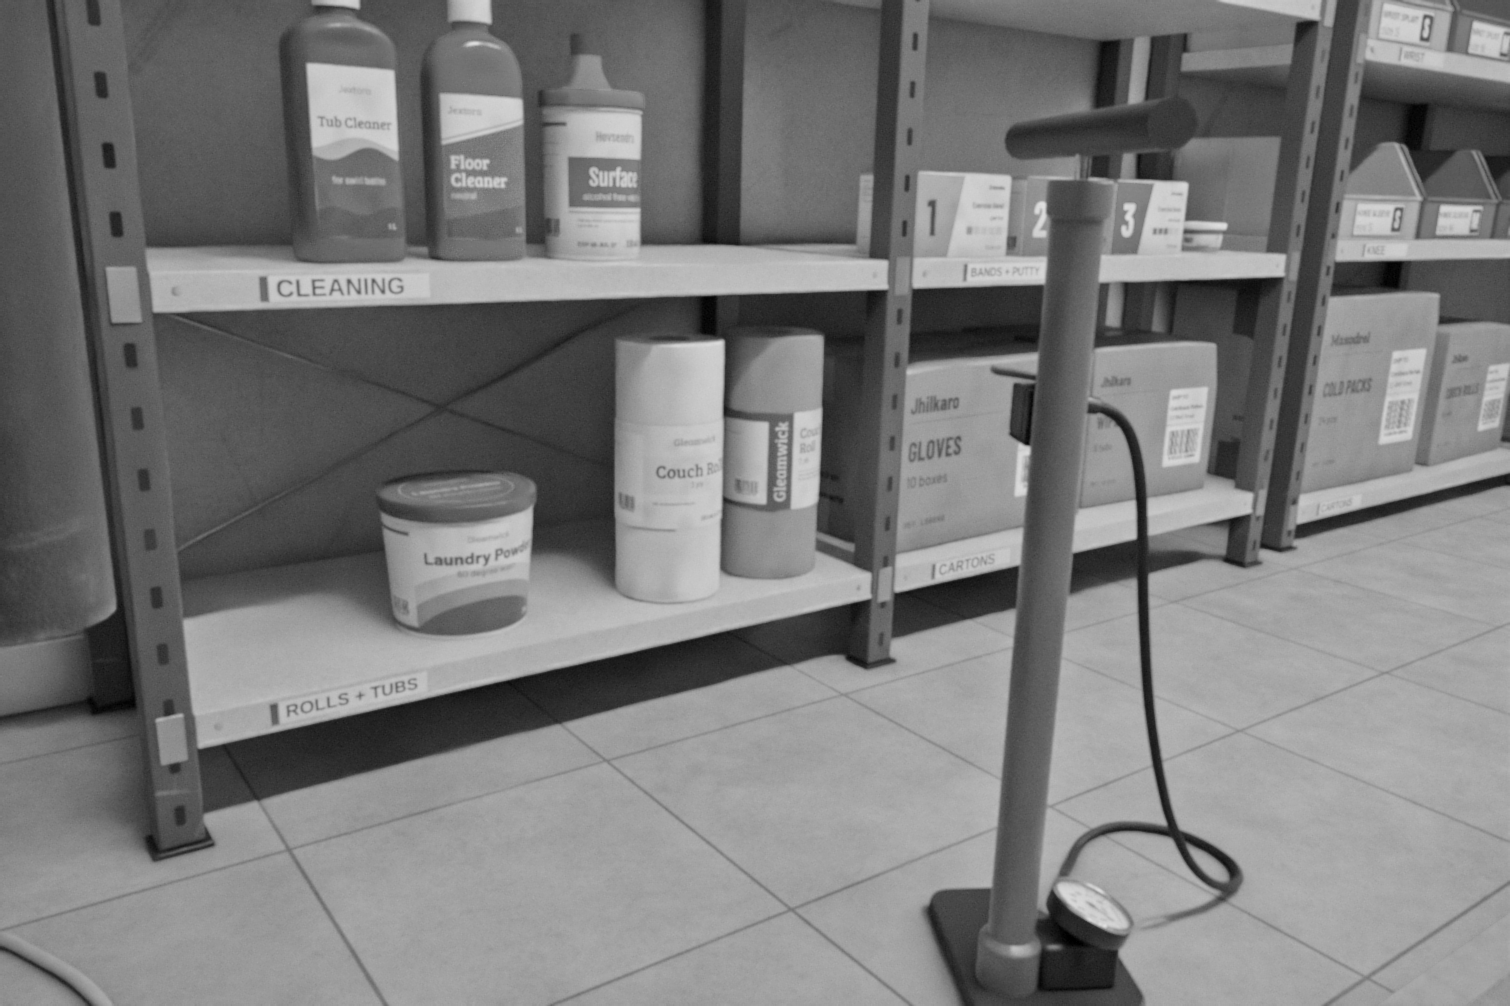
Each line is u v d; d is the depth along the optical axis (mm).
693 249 1567
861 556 1545
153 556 1026
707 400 1359
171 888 1042
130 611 1031
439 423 1589
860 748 1340
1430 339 2359
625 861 1103
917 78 1392
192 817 1096
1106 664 1602
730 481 1484
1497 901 1079
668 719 1399
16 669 1353
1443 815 1229
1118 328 2111
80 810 1164
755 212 1804
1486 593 1943
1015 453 1719
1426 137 2768
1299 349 2059
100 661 1364
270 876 1064
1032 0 1713
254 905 1021
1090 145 732
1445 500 2553
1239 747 1369
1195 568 2031
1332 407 2214
